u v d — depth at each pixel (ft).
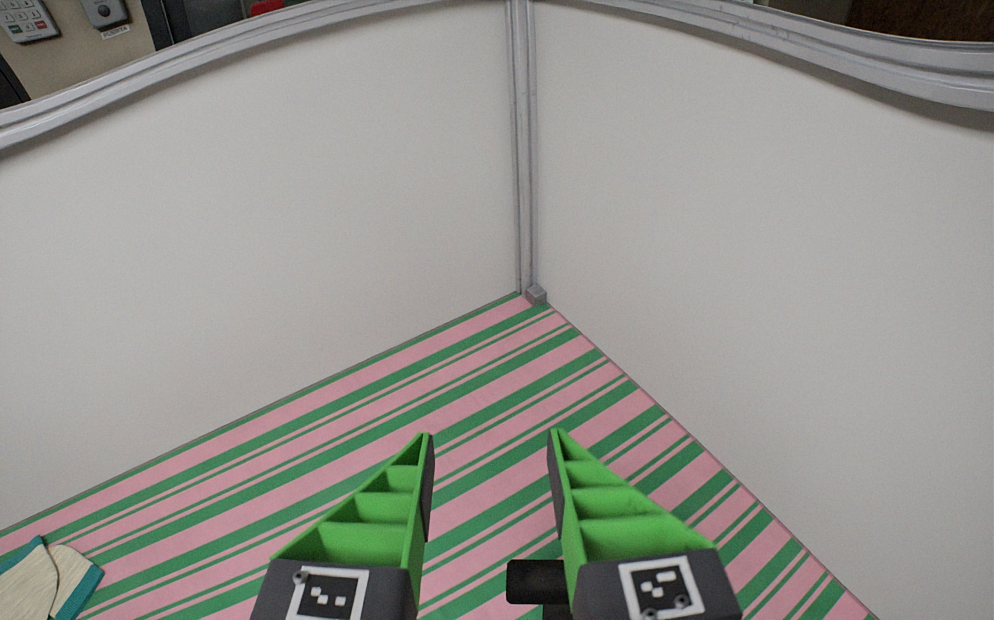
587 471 0.510
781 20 0.994
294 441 2.408
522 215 2.658
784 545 1.765
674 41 1.438
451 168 2.363
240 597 1.801
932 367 1.052
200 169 1.733
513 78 2.192
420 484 0.487
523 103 2.232
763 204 1.432
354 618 0.334
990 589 1.092
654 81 1.606
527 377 2.608
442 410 2.495
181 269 1.914
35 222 1.424
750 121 1.336
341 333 2.588
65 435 1.946
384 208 2.300
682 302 1.980
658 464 2.159
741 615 0.313
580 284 2.620
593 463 0.507
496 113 2.306
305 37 1.654
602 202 2.180
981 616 1.138
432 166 2.302
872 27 6.642
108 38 2.774
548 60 2.052
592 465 0.506
